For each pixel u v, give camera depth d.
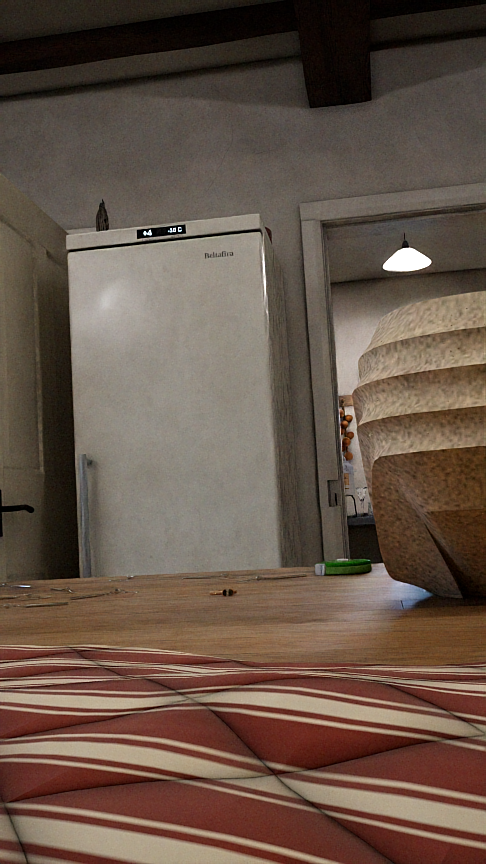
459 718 0.111
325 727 0.107
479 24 3.028
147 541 2.403
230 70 3.198
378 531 0.496
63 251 2.964
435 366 0.433
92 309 2.494
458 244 5.409
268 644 0.365
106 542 2.422
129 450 2.436
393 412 0.441
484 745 0.102
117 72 3.206
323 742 0.103
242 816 0.080
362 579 0.664
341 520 2.977
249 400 2.395
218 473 2.389
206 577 0.772
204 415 2.411
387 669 0.157
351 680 0.130
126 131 3.241
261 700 0.117
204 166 3.179
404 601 0.496
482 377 0.424
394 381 0.447
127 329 2.471
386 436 0.451
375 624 0.407
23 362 2.556
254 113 3.167
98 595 0.650
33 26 2.879
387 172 3.067
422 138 3.058
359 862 0.071
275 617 0.457
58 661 0.188
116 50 2.915
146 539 2.404
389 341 0.462
